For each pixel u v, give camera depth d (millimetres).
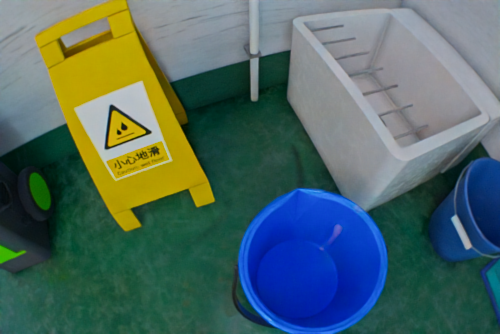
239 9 724
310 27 768
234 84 971
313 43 693
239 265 494
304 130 953
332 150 803
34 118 712
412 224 795
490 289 662
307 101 850
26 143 764
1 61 503
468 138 629
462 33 675
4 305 634
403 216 808
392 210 818
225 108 997
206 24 729
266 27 812
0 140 693
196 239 783
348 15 769
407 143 897
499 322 603
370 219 528
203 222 807
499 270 682
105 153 589
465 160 854
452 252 670
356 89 617
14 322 612
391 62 901
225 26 758
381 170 596
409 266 734
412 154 538
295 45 779
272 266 741
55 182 862
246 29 794
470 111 642
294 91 919
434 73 729
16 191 654
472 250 586
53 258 735
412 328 646
